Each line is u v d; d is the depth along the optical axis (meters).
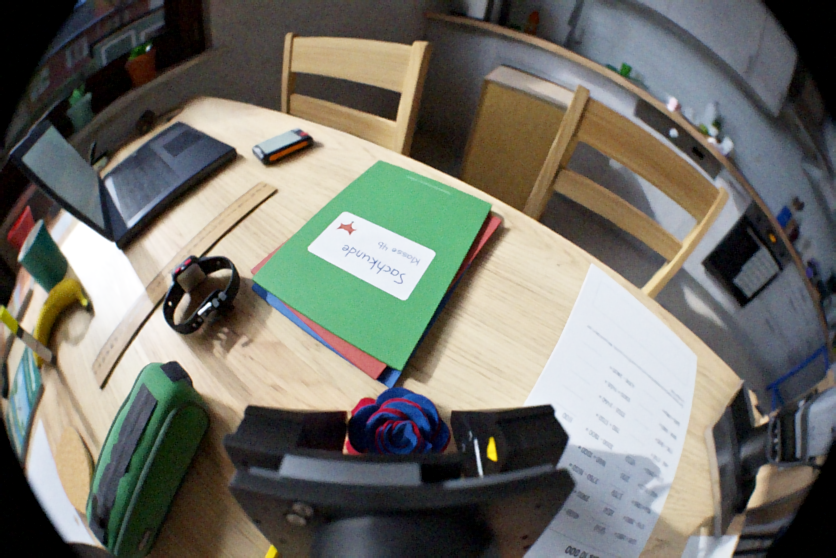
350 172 0.331
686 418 0.192
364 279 0.232
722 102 0.779
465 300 0.247
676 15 0.508
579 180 0.529
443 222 0.281
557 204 1.633
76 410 0.101
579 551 0.124
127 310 0.183
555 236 0.314
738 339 1.223
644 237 0.522
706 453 0.164
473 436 0.121
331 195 0.303
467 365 0.214
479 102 0.880
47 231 0.124
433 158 1.712
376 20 0.959
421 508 0.056
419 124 1.875
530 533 0.068
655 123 0.944
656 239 0.507
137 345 0.169
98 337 0.155
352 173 0.330
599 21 1.004
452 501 0.058
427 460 0.073
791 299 0.659
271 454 0.068
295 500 0.054
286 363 0.195
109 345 0.155
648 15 0.725
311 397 0.184
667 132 0.927
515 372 0.215
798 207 0.537
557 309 0.255
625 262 1.441
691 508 0.126
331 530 0.055
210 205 0.276
